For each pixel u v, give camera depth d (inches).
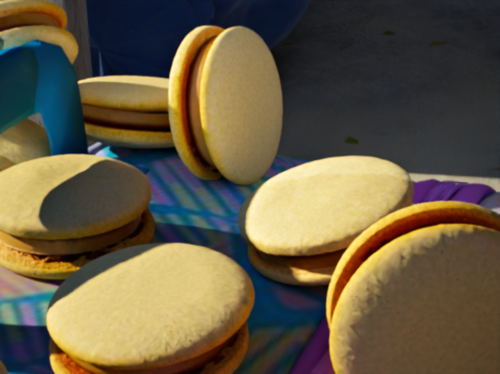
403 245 9.76
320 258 12.34
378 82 59.39
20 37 13.96
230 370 11.08
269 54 15.15
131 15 49.36
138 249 11.93
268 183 13.43
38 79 14.06
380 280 9.80
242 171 14.53
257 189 13.44
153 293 11.15
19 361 11.57
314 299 12.61
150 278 11.38
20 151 14.66
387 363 10.08
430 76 59.96
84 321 10.91
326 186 12.86
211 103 13.93
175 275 11.40
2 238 13.13
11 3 14.10
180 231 13.82
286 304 12.46
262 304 12.42
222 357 11.15
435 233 9.76
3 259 13.00
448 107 56.38
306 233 12.22
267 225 12.55
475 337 10.06
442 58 62.15
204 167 14.68
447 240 9.76
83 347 10.69
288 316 12.28
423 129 54.24
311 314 12.38
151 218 13.80
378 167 13.05
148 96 15.28
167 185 14.89
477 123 54.67
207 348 10.66
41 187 13.20
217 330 10.74
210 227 13.87
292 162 15.59
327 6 70.08
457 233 9.77
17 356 11.64
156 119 15.42
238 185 14.85
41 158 14.11
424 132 53.91
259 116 14.77
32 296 12.64
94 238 12.93
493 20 67.27
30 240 12.87
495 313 10.00
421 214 10.12
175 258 11.67
